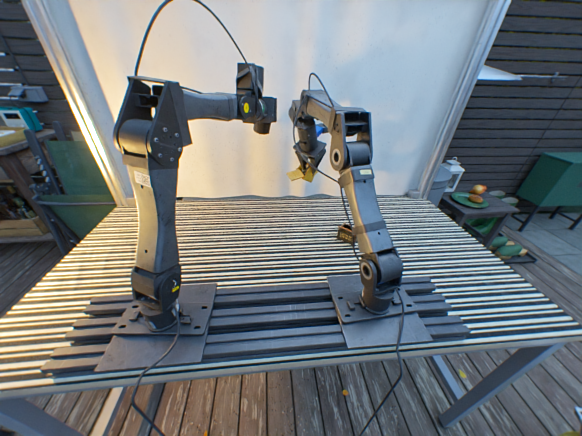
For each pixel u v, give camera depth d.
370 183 0.511
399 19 0.757
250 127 0.911
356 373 1.160
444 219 0.960
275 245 0.789
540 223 2.372
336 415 1.019
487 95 1.745
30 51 1.352
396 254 0.484
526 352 0.655
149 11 0.689
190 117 0.400
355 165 0.518
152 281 0.408
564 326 0.571
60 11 0.673
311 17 0.726
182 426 0.973
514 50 1.593
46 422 0.595
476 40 0.786
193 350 0.451
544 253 1.981
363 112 0.524
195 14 0.699
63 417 0.987
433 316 0.573
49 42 0.666
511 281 0.688
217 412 1.014
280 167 0.998
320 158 0.839
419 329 0.503
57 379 0.444
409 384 1.127
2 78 1.409
